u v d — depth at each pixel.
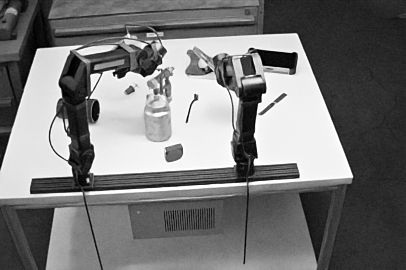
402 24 4.544
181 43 2.575
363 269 2.660
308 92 2.262
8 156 1.995
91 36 2.756
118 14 2.708
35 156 1.993
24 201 1.847
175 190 1.858
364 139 3.415
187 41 2.588
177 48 2.542
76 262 2.455
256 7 2.733
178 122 2.128
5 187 1.871
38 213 2.991
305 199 3.041
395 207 2.970
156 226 2.508
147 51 1.834
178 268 2.427
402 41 4.327
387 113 3.612
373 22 4.567
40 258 2.751
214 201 2.428
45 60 2.495
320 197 3.049
